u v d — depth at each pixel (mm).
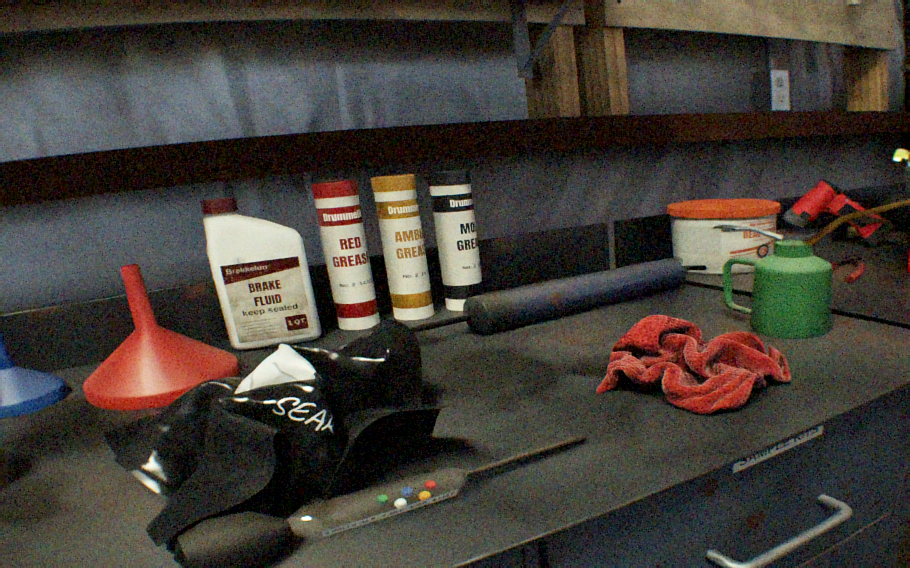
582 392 579
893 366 570
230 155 804
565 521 380
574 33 1069
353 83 1063
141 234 969
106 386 617
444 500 415
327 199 785
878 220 1095
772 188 1582
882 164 1803
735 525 504
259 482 380
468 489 427
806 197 1135
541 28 985
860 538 632
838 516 521
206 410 500
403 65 1091
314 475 430
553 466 449
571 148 1035
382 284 921
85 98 886
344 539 376
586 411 538
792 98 1571
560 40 977
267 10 759
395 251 840
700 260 1007
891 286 851
